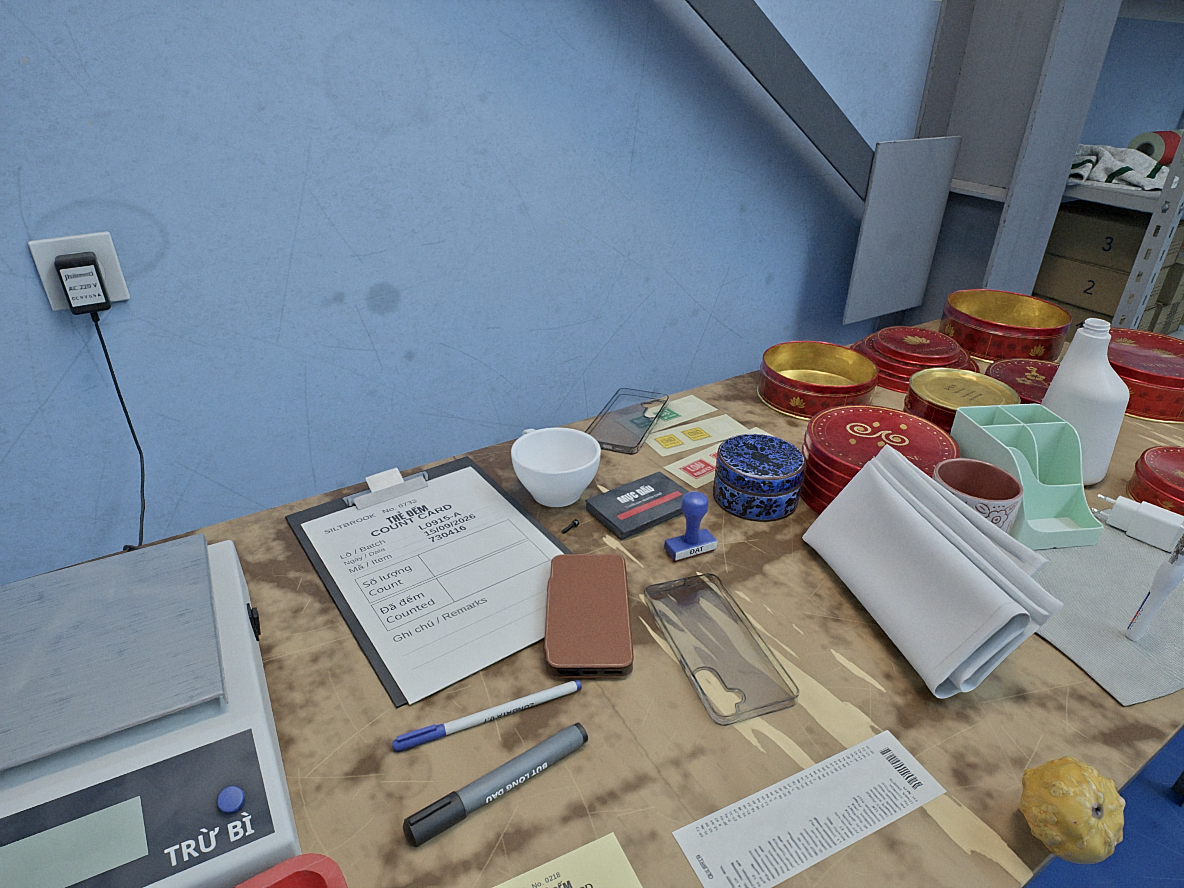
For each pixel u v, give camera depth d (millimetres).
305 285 985
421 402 1163
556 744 529
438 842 480
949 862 470
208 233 892
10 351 833
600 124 1114
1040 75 1268
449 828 489
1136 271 1524
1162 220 1458
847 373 1116
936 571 611
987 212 1513
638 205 1218
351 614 663
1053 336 1164
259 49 835
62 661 490
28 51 725
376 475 839
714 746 548
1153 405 1012
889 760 537
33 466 900
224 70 826
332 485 1143
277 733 553
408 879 458
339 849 474
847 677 608
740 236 1373
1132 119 1967
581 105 1083
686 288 1358
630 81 1109
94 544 983
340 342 1047
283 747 542
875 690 596
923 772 528
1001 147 1452
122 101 787
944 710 578
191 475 1015
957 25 1418
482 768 530
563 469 862
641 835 486
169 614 532
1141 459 839
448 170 1020
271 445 1059
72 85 757
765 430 985
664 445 944
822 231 1489
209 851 425
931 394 896
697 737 555
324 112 902
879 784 520
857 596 671
